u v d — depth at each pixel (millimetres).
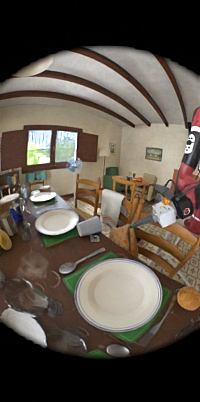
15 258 222
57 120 1729
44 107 1280
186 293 110
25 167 1717
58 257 295
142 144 2943
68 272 241
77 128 2198
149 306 127
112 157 3578
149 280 209
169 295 150
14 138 1168
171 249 393
